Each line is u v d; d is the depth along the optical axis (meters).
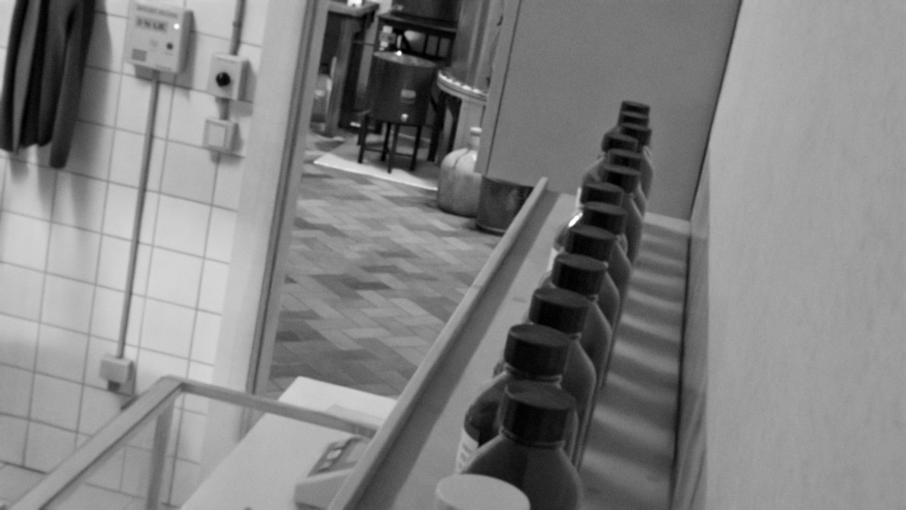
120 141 3.805
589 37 1.856
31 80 3.653
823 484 0.375
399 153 8.863
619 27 1.847
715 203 1.301
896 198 0.364
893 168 0.379
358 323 5.884
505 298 1.319
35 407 4.040
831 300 0.437
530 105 1.891
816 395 0.423
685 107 1.856
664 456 1.016
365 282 6.455
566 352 0.752
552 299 0.828
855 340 0.377
